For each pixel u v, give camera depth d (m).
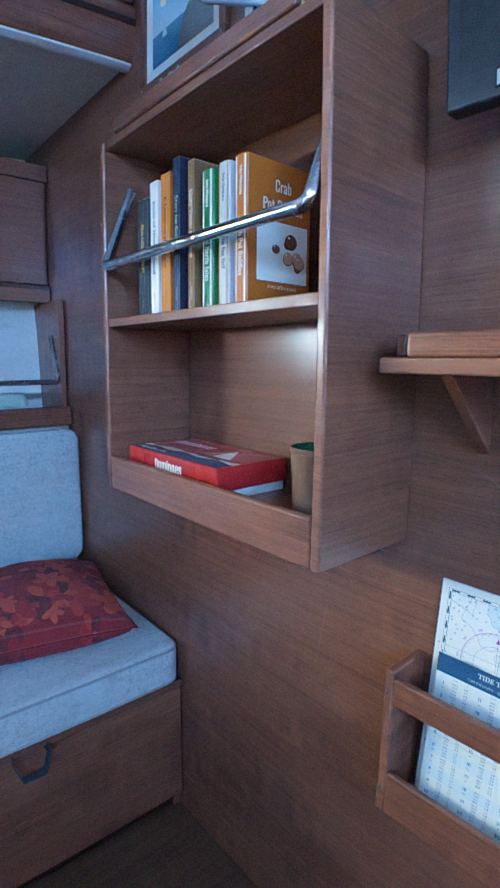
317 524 0.535
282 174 0.631
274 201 0.628
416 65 0.544
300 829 0.868
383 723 0.617
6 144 1.447
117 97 1.102
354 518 0.570
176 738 1.144
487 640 0.572
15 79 1.091
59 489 1.394
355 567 0.721
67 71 1.072
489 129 0.520
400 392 0.598
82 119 1.243
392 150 0.534
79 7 0.946
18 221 1.412
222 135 0.764
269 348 0.812
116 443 0.903
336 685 0.771
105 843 1.081
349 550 0.572
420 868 0.678
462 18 0.459
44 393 1.567
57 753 0.954
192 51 0.863
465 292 0.561
